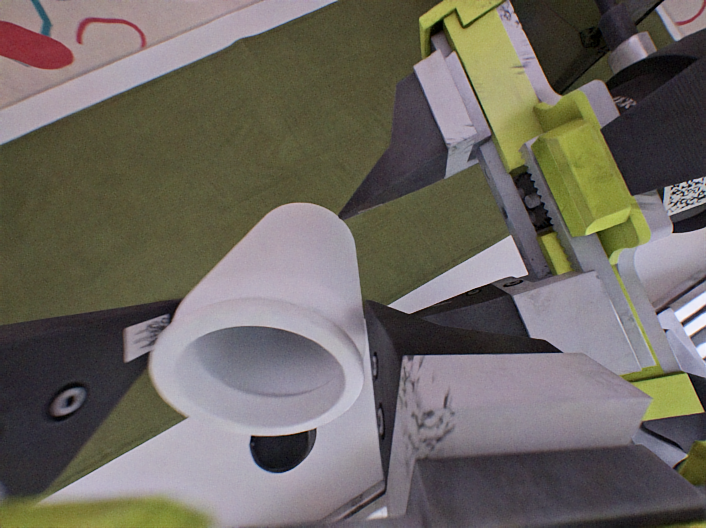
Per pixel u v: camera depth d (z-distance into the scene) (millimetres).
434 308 116
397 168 104
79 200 331
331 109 365
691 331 327
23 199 327
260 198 346
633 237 70
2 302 312
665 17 419
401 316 74
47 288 318
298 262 85
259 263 80
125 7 310
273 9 375
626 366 79
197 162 346
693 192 69
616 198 68
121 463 307
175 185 341
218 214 341
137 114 346
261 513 311
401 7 388
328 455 323
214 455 314
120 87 350
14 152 331
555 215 85
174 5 332
